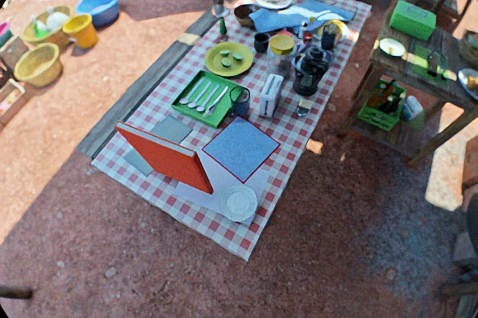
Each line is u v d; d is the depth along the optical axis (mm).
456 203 1527
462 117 1147
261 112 968
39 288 1366
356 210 1547
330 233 1487
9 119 1963
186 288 1376
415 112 1556
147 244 1491
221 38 1215
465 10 2016
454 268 1345
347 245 1450
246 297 1347
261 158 908
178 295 1360
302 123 973
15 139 1887
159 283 1391
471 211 1276
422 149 1498
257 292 1357
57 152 1811
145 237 1513
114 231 1534
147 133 607
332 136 1791
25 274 1402
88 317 1301
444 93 1054
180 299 1349
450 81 1063
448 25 2406
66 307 1323
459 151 1704
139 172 901
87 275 1412
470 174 1527
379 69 1199
